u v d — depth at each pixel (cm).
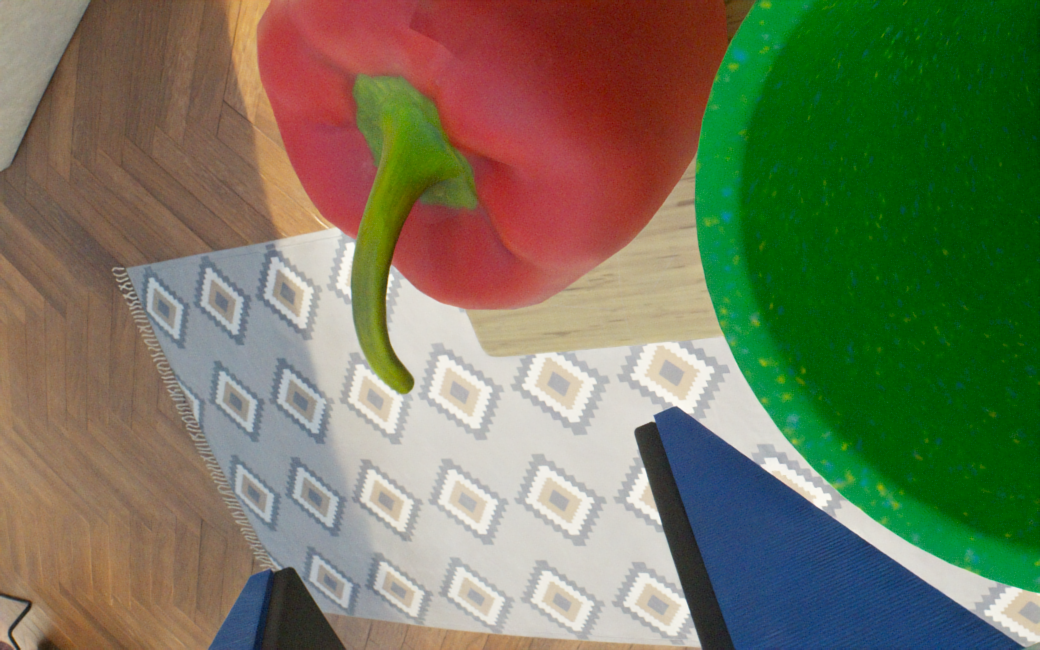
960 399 16.2
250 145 164.8
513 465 168.0
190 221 177.1
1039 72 21.0
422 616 193.0
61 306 204.2
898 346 16.2
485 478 171.4
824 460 14.8
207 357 188.1
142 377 200.7
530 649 185.5
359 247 20.2
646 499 160.7
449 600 187.5
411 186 20.6
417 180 20.7
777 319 14.7
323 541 195.5
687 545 8.2
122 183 181.2
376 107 21.1
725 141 13.6
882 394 15.6
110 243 189.0
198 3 158.6
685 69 21.2
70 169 188.2
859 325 15.8
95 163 182.5
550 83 19.2
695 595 7.7
